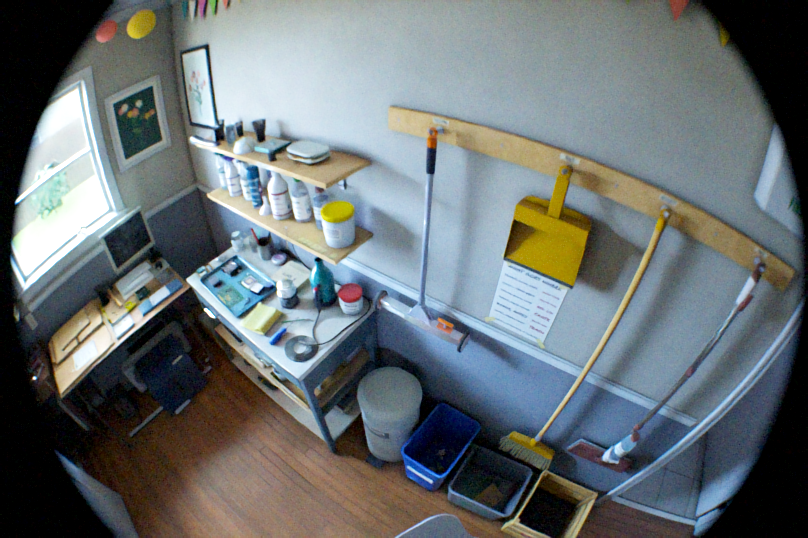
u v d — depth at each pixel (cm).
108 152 147.8
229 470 170.0
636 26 51.1
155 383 177.1
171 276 186.8
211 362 229.4
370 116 108.5
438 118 93.8
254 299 160.5
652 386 97.3
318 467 179.7
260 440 188.9
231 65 132.2
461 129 91.8
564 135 77.9
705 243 65.3
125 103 143.4
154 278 186.8
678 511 134.2
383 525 154.7
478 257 115.1
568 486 148.5
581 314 102.4
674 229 71.2
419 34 82.9
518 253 99.4
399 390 157.1
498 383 143.8
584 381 115.2
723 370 75.8
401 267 139.5
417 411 157.6
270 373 169.5
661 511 138.3
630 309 90.6
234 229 215.3
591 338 104.4
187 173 208.3
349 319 154.1
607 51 59.3
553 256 93.5
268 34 110.4
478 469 180.6
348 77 104.0
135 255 174.1
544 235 92.7
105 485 134.2
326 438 172.5
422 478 161.7
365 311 157.9
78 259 150.5
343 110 113.1
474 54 78.6
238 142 126.6
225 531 138.5
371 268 150.3
